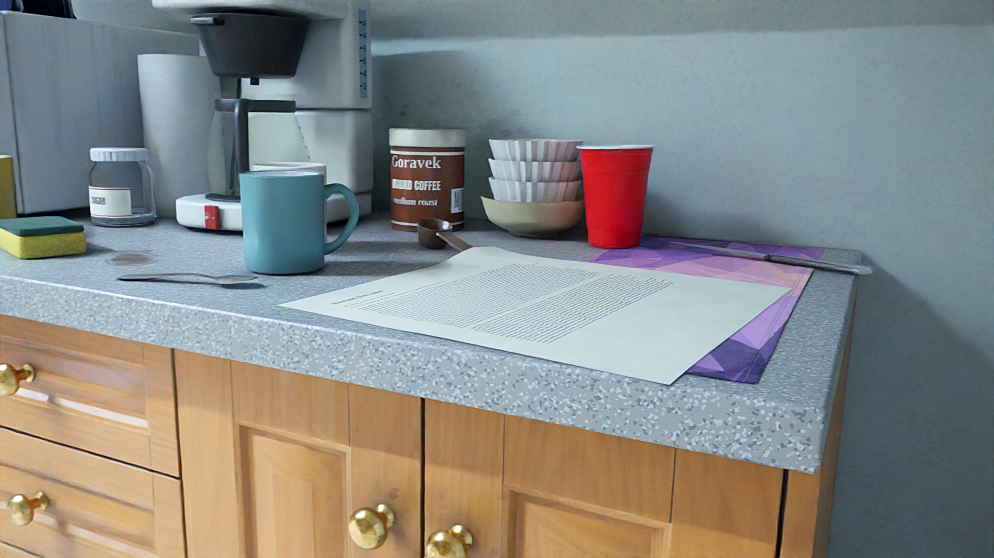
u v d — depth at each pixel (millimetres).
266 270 767
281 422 679
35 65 1057
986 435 965
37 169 1075
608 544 566
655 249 958
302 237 768
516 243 988
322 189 784
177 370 724
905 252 968
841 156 981
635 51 1068
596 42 1090
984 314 943
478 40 1166
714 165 1049
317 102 1115
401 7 1212
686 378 491
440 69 1201
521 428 576
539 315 631
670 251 946
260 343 619
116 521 805
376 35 1240
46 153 1084
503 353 534
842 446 1041
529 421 572
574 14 1096
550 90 1131
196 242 950
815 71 977
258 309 639
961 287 948
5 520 891
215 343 641
